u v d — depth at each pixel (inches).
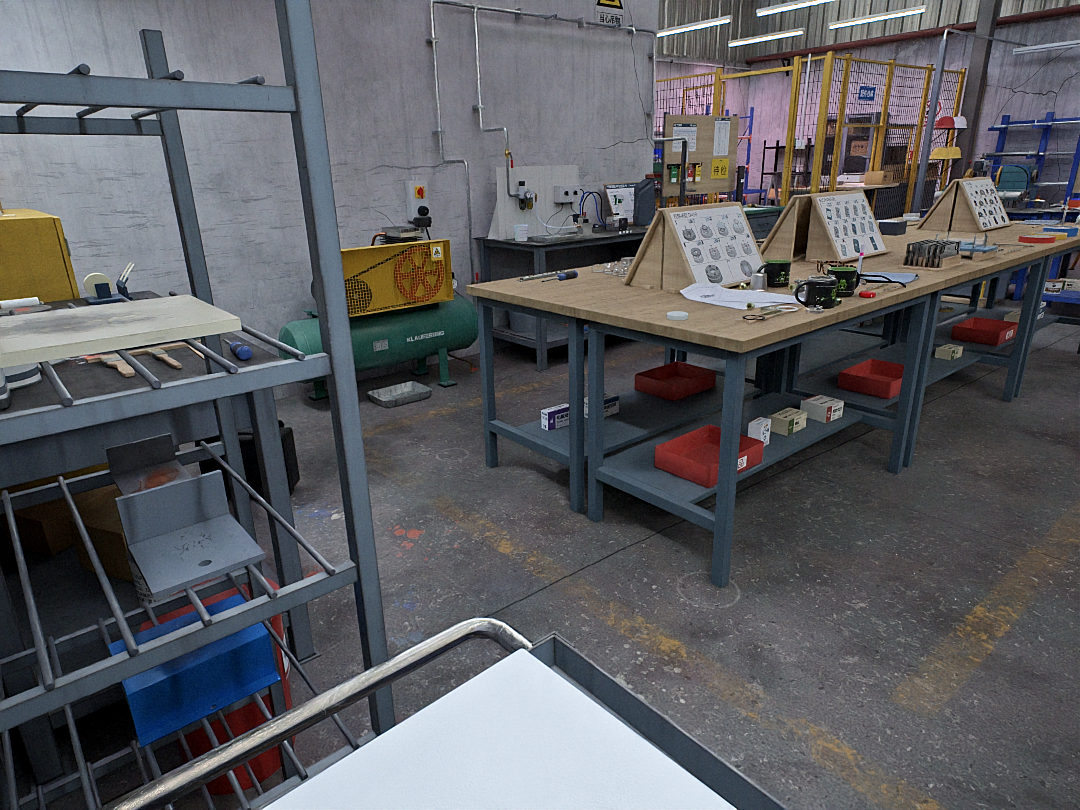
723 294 94.38
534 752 18.58
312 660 72.97
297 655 72.22
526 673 21.43
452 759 18.44
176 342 70.18
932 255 109.01
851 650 72.34
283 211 147.08
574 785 17.58
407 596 83.25
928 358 107.97
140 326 30.55
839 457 118.23
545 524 98.87
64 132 37.46
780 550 90.84
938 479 109.43
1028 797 55.83
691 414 115.47
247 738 22.33
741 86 454.26
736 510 101.38
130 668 26.53
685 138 200.87
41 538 82.11
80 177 123.38
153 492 33.24
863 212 127.40
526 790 17.48
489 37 168.79
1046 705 64.86
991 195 164.89
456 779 17.84
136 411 24.48
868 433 128.03
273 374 27.32
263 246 146.15
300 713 23.33
